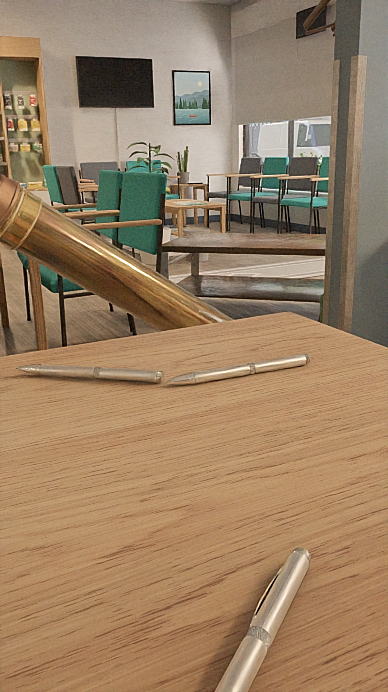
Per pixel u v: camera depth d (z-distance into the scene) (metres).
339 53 1.953
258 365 0.540
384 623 0.255
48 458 0.402
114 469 0.386
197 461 0.393
